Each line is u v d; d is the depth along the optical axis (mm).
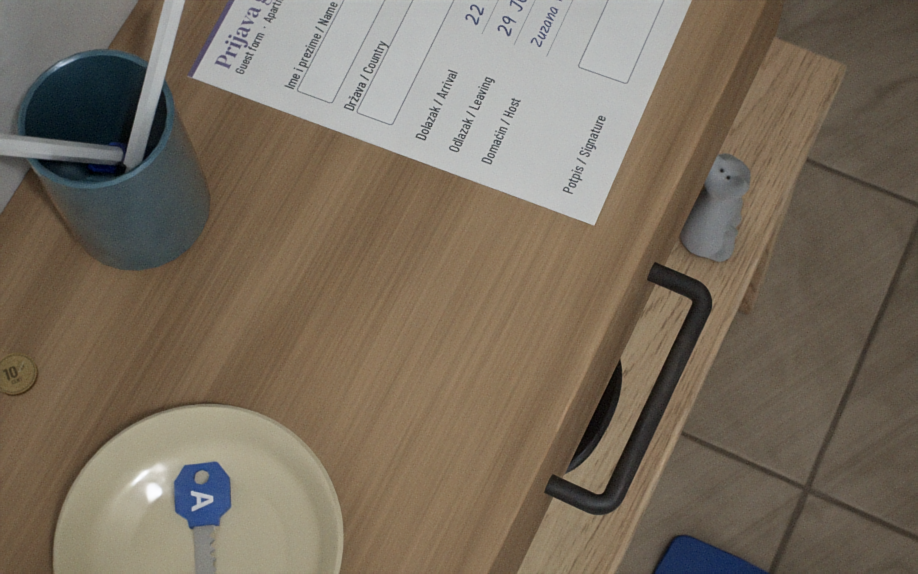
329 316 759
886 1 1850
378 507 724
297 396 745
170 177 714
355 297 762
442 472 729
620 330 813
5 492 733
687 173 797
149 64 689
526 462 729
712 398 1680
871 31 1836
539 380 744
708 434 1666
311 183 786
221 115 802
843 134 1789
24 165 790
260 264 771
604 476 1179
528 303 758
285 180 787
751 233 1247
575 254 766
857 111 1799
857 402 1673
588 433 1113
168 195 722
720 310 1224
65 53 783
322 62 810
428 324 756
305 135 796
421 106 798
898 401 1672
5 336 762
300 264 770
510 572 795
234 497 721
